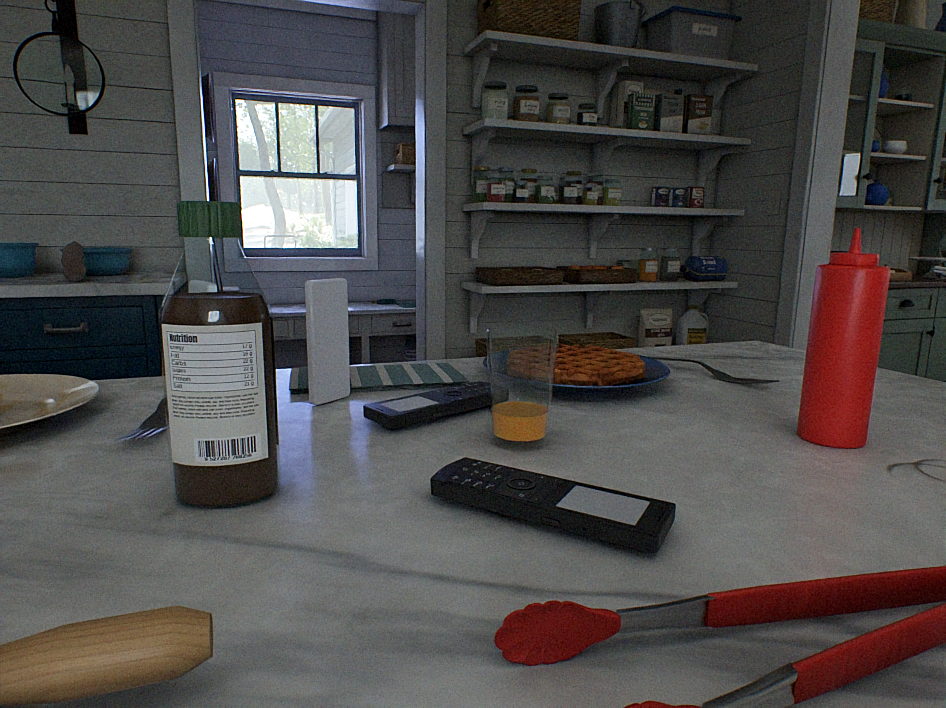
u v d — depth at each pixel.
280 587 0.323
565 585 0.328
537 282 2.805
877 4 3.085
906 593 0.300
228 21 4.207
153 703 0.243
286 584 0.325
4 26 2.207
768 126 2.987
